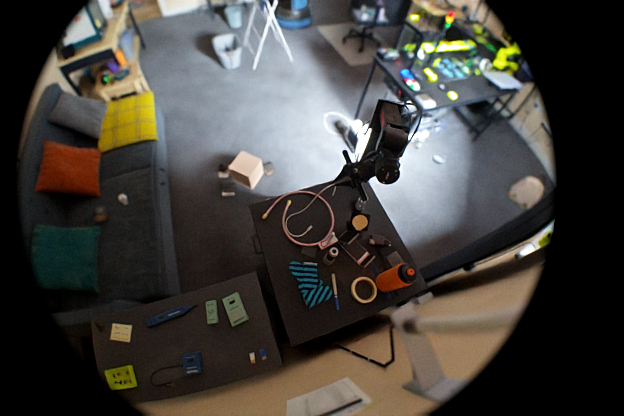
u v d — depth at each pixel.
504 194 2.106
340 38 3.482
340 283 0.913
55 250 1.158
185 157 2.288
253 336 0.801
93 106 1.831
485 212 2.007
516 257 0.854
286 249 0.980
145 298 1.286
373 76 2.988
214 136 2.428
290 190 2.110
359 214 0.938
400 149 0.628
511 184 2.167
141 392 0.683
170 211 1.884
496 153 2.372
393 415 0.255
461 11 2.645
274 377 0.735
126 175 1.688
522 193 1.953
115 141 1.809
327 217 1.055
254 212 1.064
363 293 0.893
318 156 2.308
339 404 0.361
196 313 0.835
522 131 2.501
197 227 1.924
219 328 0.811
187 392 0.699
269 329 0.813
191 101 2.706
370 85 2.887
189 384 0.713
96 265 1.309
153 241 1.452
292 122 2.539
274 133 2.456
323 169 2.229
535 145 2.366
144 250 1.404
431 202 2.059
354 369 0.531
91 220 1.481
